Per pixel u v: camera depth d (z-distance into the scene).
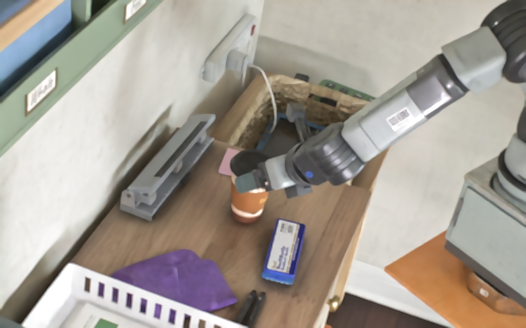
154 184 1.606
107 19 1.236
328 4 2.258
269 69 2.409
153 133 1.800
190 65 1.891
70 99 1.362
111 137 1.582
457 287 1.847
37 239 1.405
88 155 1.505
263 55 2.393
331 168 1.410
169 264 1.556
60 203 1.452
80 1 1.176
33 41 1.107
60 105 1.334
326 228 1.699
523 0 1.339
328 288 1.573
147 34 1.589
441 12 2.171
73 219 1.529
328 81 2.261
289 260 1.579
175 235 1.620
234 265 1.583
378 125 1.380
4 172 1.223
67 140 1.400
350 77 2.343
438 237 1.965
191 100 1.980
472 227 1.774
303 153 1.458
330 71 2.353
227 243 1.625
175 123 1.921
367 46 2.282
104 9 1.224
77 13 1.188
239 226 1.666
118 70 1.513
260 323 1.484
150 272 1.519
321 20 2.287
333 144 1.398
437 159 2.383
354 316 2.604
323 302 1.544
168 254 1.575
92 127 1.483
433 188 2.432
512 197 1.709
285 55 2.372
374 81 2.326
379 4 2.213
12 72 1.077
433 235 2.510
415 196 2.464
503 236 1.723
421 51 2.241
